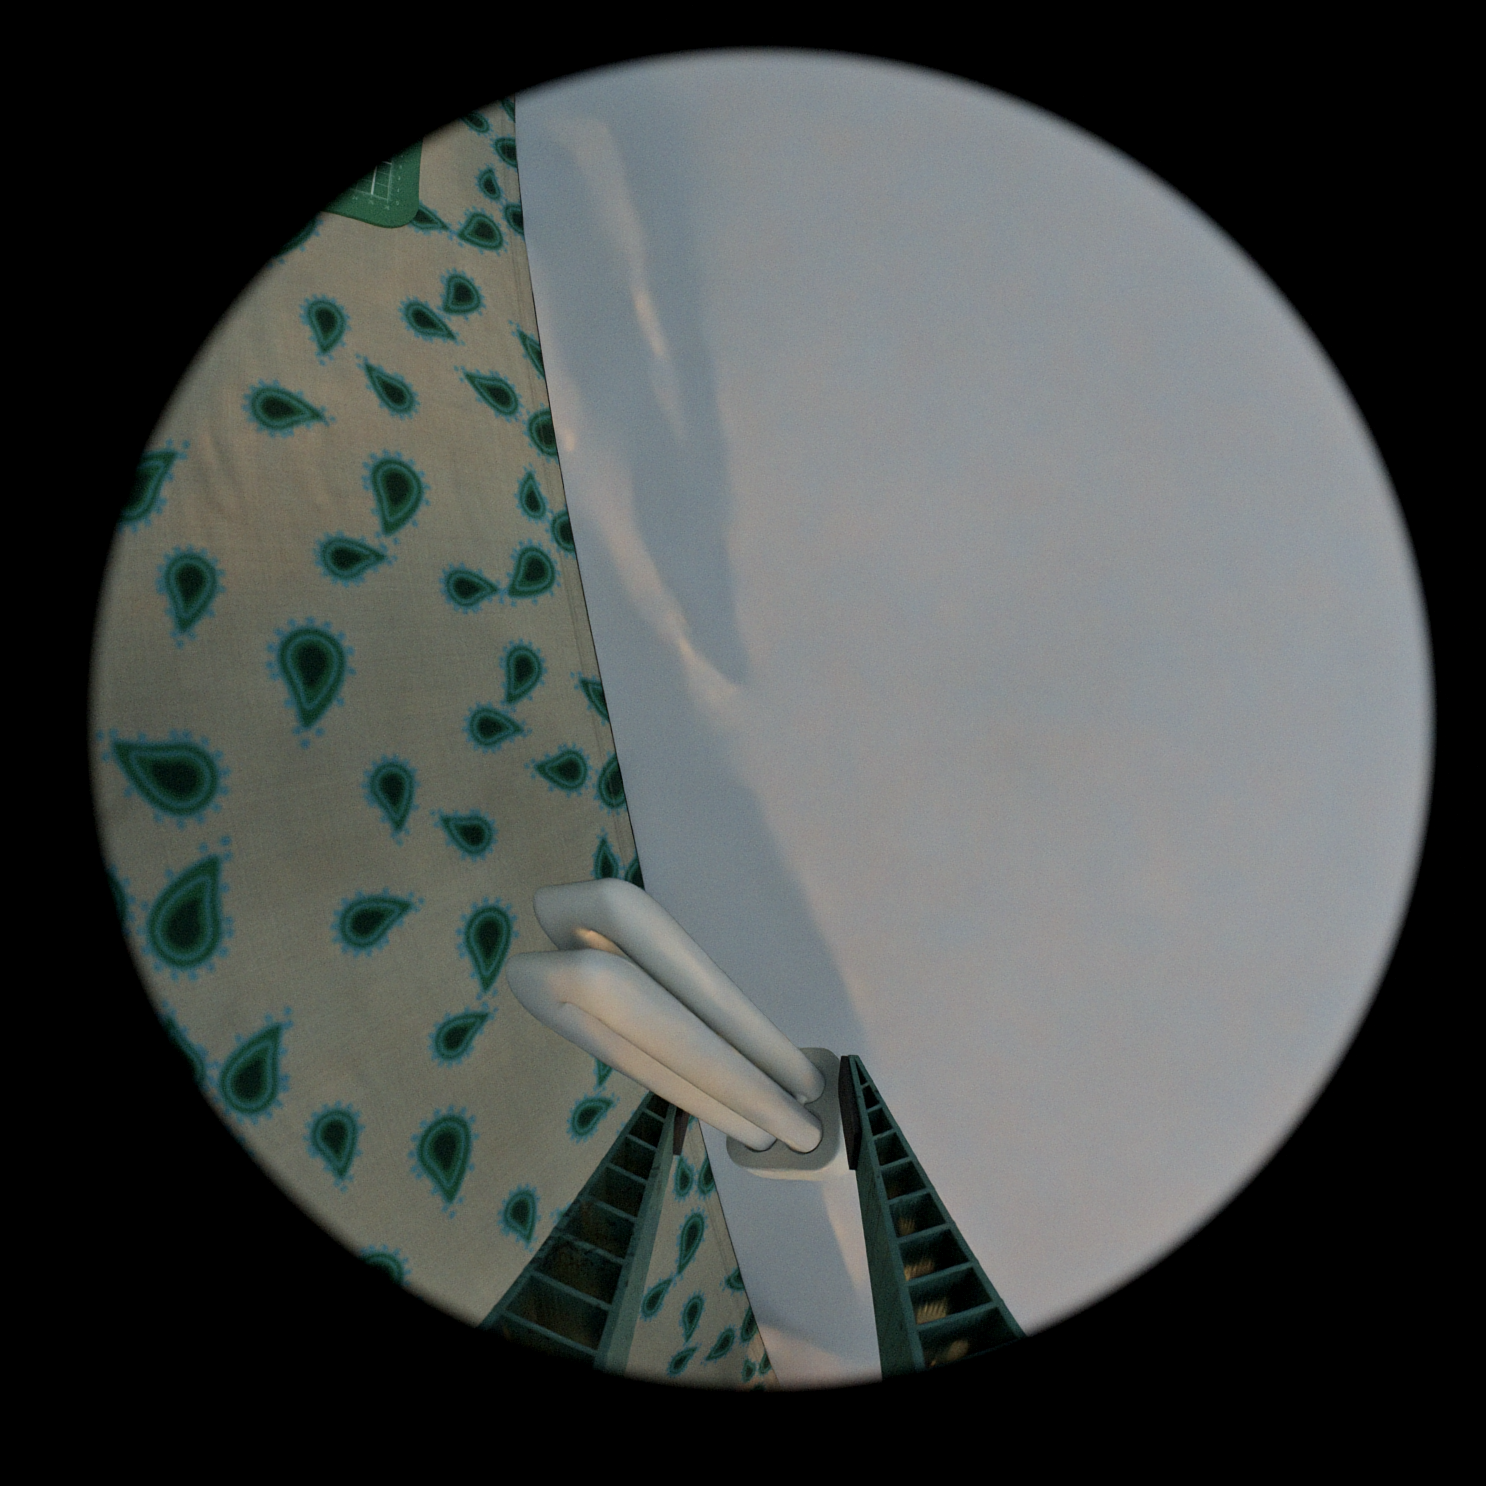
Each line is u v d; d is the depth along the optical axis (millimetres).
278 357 201
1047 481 210
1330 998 180
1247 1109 199
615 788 337
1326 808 178
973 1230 268
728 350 267
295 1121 175
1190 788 201
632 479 306
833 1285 321
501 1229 231
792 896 294
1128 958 219
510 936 266
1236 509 181
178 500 170
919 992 266
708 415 278
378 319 240
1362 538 161
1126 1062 223
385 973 215
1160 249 176
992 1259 265
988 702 233
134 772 153
